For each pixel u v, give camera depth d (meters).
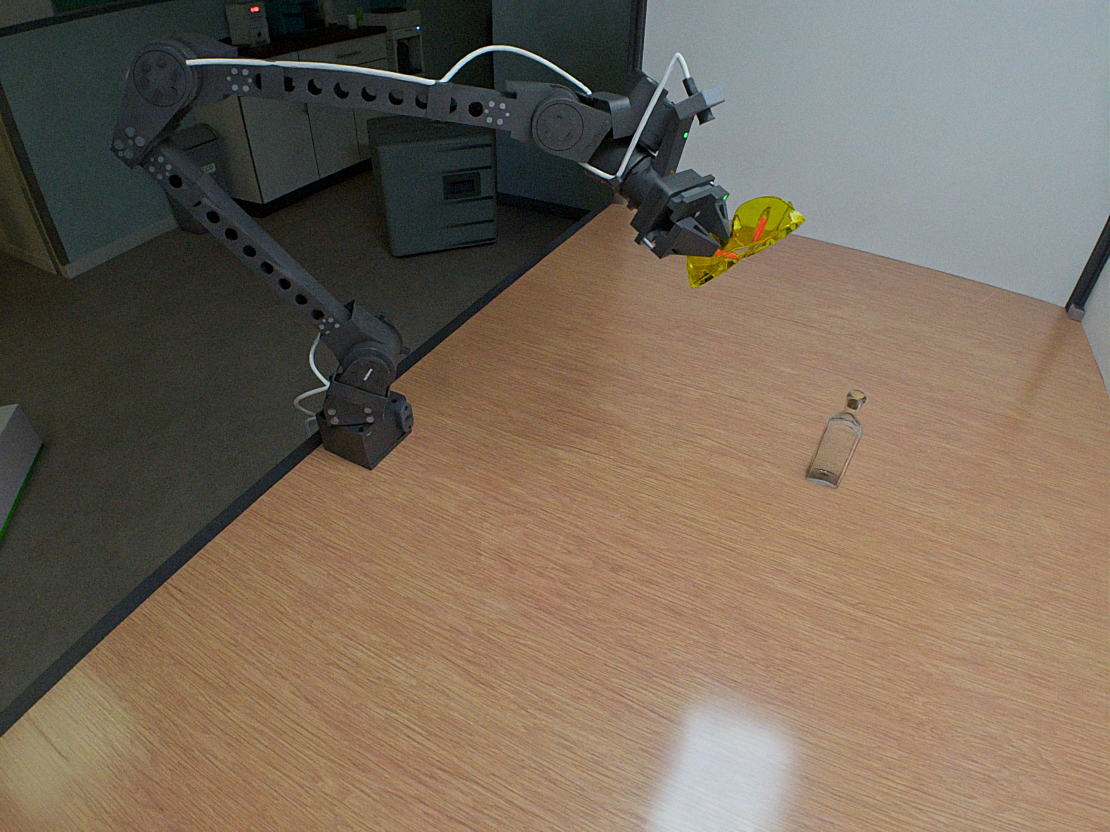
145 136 0.548
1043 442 0.910
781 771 0.540
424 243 2.942
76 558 1.552
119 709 0.559
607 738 0.568
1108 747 0.530
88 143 2.721
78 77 2.553
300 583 0.695
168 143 0.596
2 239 3.097
